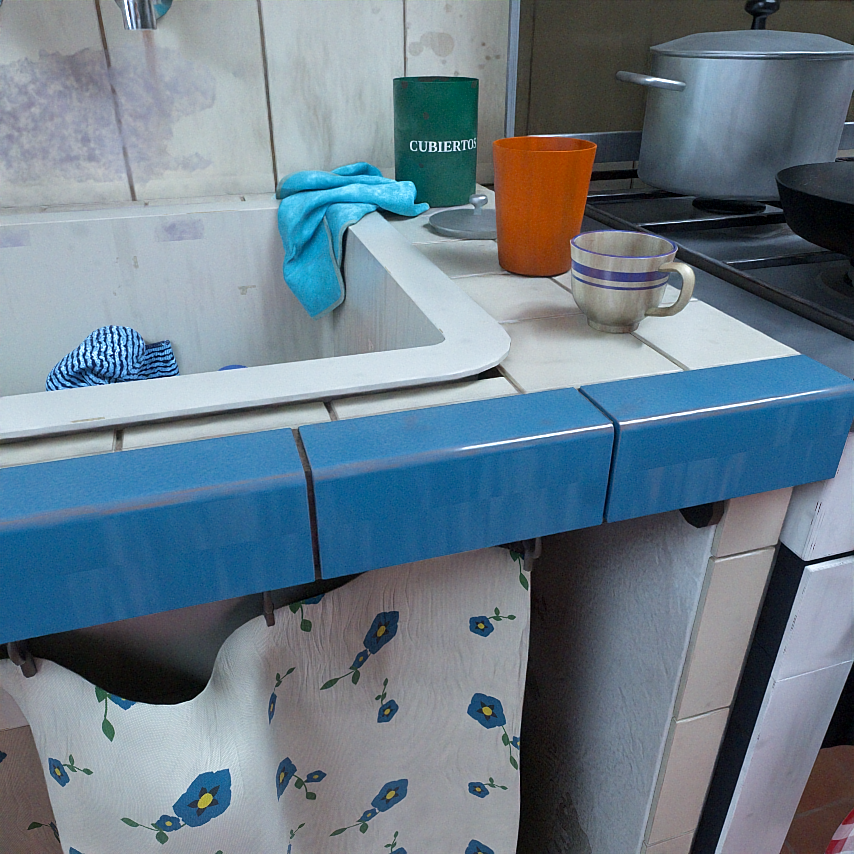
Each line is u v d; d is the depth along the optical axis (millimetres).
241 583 331
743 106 677
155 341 729
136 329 719
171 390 359
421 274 525
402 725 515
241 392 357
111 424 337
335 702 462
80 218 670
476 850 584
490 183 905
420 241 649
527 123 886
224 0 735
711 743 563
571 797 748
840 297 593
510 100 817
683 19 883
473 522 356
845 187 674
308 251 720
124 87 742
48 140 743
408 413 364
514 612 468
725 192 715
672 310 428
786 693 530
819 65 658
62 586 304
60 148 749
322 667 442
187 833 377
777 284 625
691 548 485
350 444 338
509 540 368
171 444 337
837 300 589
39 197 765
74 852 418
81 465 321
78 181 769
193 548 315
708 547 468
